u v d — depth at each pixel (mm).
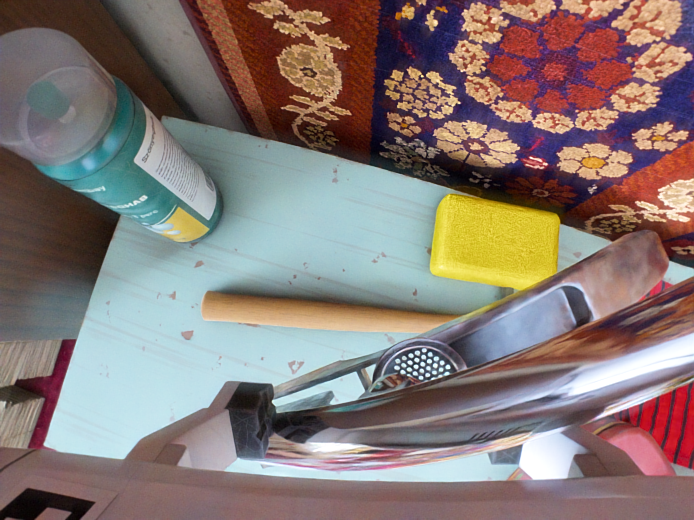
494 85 258
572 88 233
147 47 360
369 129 384
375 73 294
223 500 61
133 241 338
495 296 333
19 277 284
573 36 196
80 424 312
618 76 210
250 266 335
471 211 305
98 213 360
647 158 275
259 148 352
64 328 352
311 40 277
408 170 447
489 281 311
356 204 345
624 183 320
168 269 334
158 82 387
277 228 341
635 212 366
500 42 220
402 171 455
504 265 299
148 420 314
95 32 285
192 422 94
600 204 375
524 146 318
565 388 72
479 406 79
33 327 311
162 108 410
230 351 324
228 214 342
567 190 369
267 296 331
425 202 346
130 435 311
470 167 388
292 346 325
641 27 177
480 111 293
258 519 57
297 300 318
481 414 79
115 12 315
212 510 59
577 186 354
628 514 55
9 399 980
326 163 351
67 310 350
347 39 265
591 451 79
